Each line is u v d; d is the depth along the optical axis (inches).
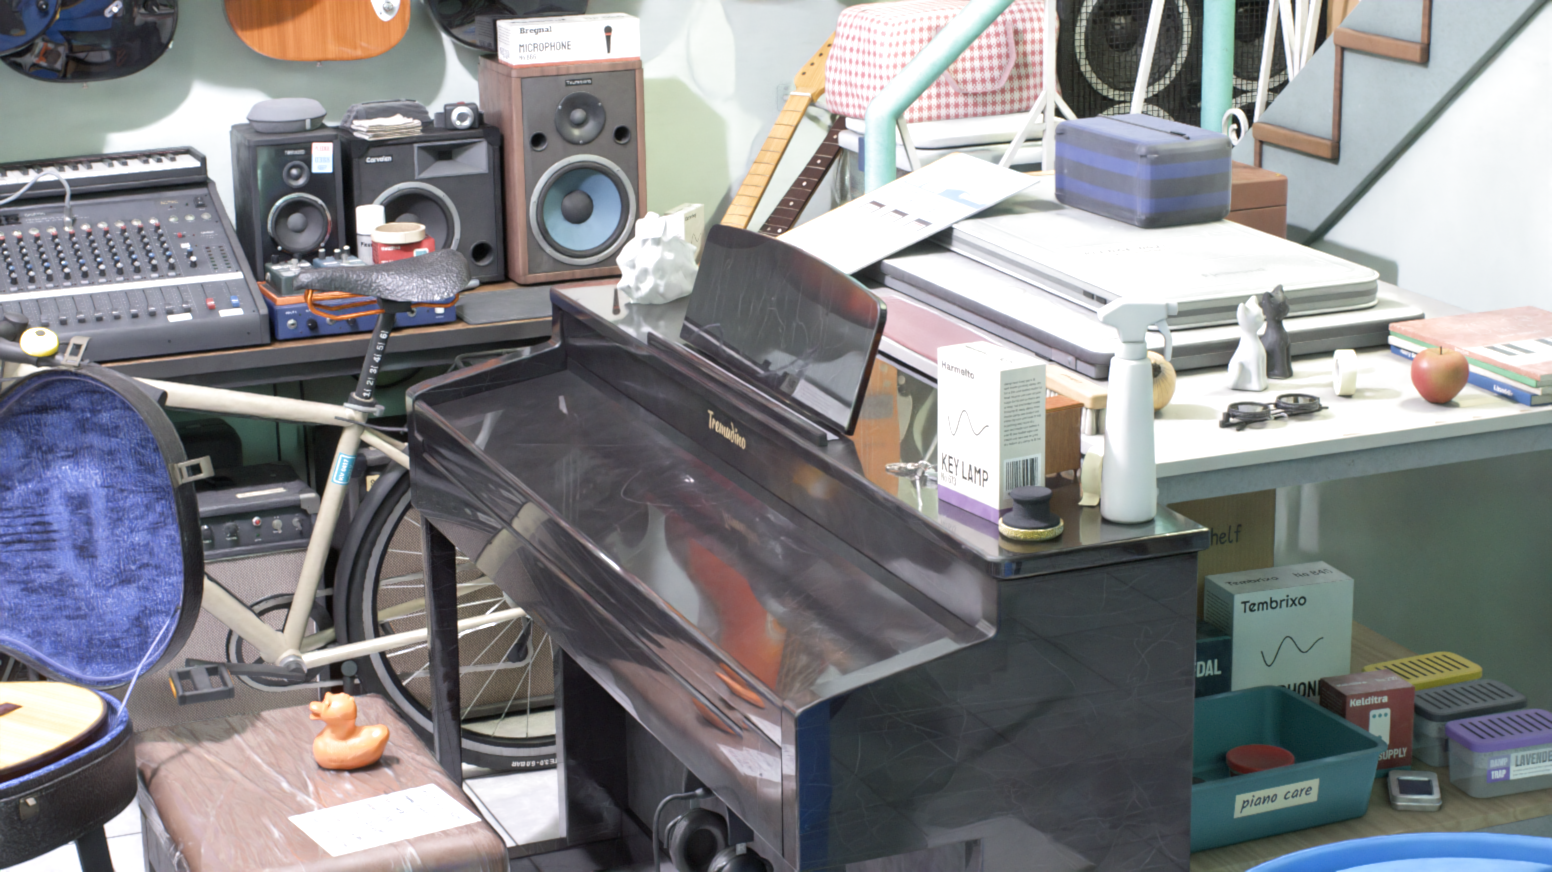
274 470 197.27
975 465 121.15
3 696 141.84
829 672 119.59
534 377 166.04
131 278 185.98
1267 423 133.20
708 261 151.00
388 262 174.99
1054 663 118.23
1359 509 182.12
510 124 198.74
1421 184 171.86
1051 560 116.77
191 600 142.43
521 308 194.46
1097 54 208.65
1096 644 118.81
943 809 117.86
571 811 173.83
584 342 162.76
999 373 118.52
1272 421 133.53
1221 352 142.57
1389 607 180.28
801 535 135.24
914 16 196.21
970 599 119.37
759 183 206.99
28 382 144.04
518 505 146.62
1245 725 146.51
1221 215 161.36
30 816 132.74
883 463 129.54
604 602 135.44
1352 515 182.94
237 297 185.87
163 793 139.04
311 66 202.20
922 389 142.19
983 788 118.37
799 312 140.10
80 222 190.36
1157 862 122.75
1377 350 146.41
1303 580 150.36
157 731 146.15
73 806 134.97
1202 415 134.73
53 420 145.03
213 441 197.83
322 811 135.73
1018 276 155.63
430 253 176.16
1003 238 157.98
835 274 137.38
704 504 141.34
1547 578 164.98
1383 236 176.16
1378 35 171.82
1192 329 144.35
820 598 127.46
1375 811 140.64
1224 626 149.68
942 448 123.24
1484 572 170.55
